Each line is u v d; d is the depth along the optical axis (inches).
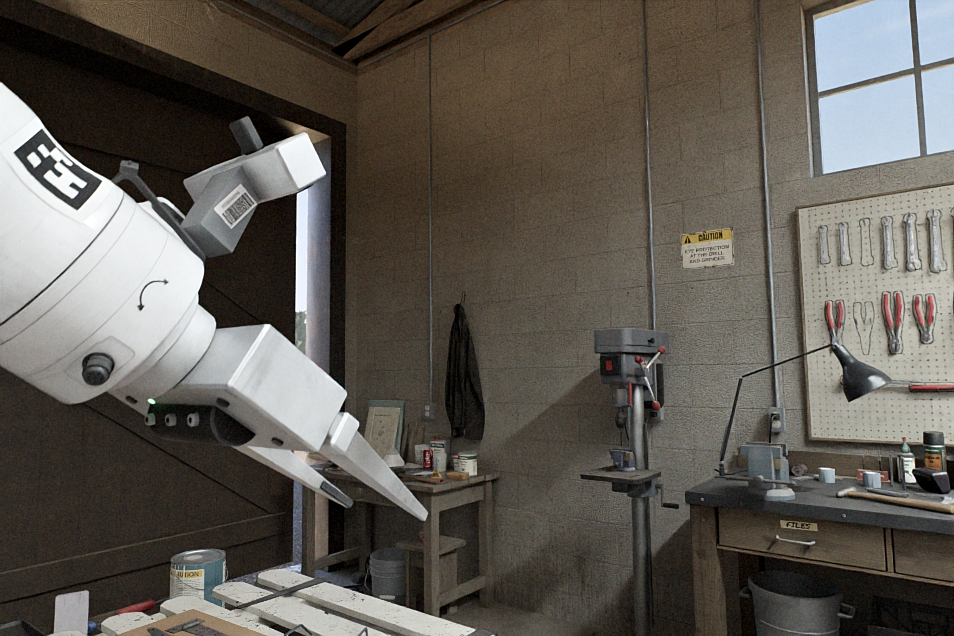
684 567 115.63
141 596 139.00
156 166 147.29
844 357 88.75
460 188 155.74
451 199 157.42
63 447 128.79
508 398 142.85
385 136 174.36
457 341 148.92
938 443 88.79
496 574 142.11
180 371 11.19
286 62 164.07
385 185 173.21
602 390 128.14
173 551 143.70
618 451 104.79
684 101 120.79
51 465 126.91
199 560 78.54
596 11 134.19
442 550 129.51
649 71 125.71
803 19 110.22
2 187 8.59
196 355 11.34
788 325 106.92
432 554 124.56
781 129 109.46
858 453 99.45
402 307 166.22
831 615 84.55
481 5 155.06
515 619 131.44
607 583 125.02
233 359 10.78
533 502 137.02
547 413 136.09
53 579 124.70
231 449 158.16
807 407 103.34
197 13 145.08
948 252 92.91
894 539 73.72
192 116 155.41
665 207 121.95
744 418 110.54
